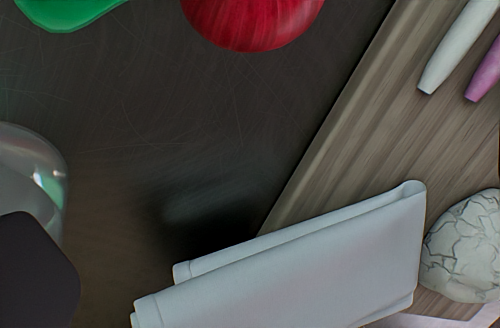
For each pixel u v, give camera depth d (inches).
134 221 12.10
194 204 12.34
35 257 2.66
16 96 9.45
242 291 10.24
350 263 11.95
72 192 11.09
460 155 13.04
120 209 11.76
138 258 12.87
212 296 9.99
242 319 10.76
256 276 10.40
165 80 10.15
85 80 9.66
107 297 13.39
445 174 13.31
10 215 2.55
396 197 12.65
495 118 12.59
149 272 13.29
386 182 12.82
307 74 11.06
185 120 10.84
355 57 11.16
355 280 12.47
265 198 12.93
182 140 11.13
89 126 10.26
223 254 11.81
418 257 13.59
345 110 11.12
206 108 10.82
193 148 11.34
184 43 9.80
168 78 10.14
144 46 9.60
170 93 10.35
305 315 11.93
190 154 11.41
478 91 11.16
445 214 14.01
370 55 10.79
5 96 9.39
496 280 13.16
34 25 8.79
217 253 11.92
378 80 10.80
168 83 10.21
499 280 13.15
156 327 9.44
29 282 2.56
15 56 9.01
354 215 12.34
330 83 11.38
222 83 10.57
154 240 12.66
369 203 12.52
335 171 12.05
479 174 13.74
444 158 12.92
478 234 13.19
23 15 8.64
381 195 12.68
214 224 12.95
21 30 8.78
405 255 13.16
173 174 11.61
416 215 12.43
